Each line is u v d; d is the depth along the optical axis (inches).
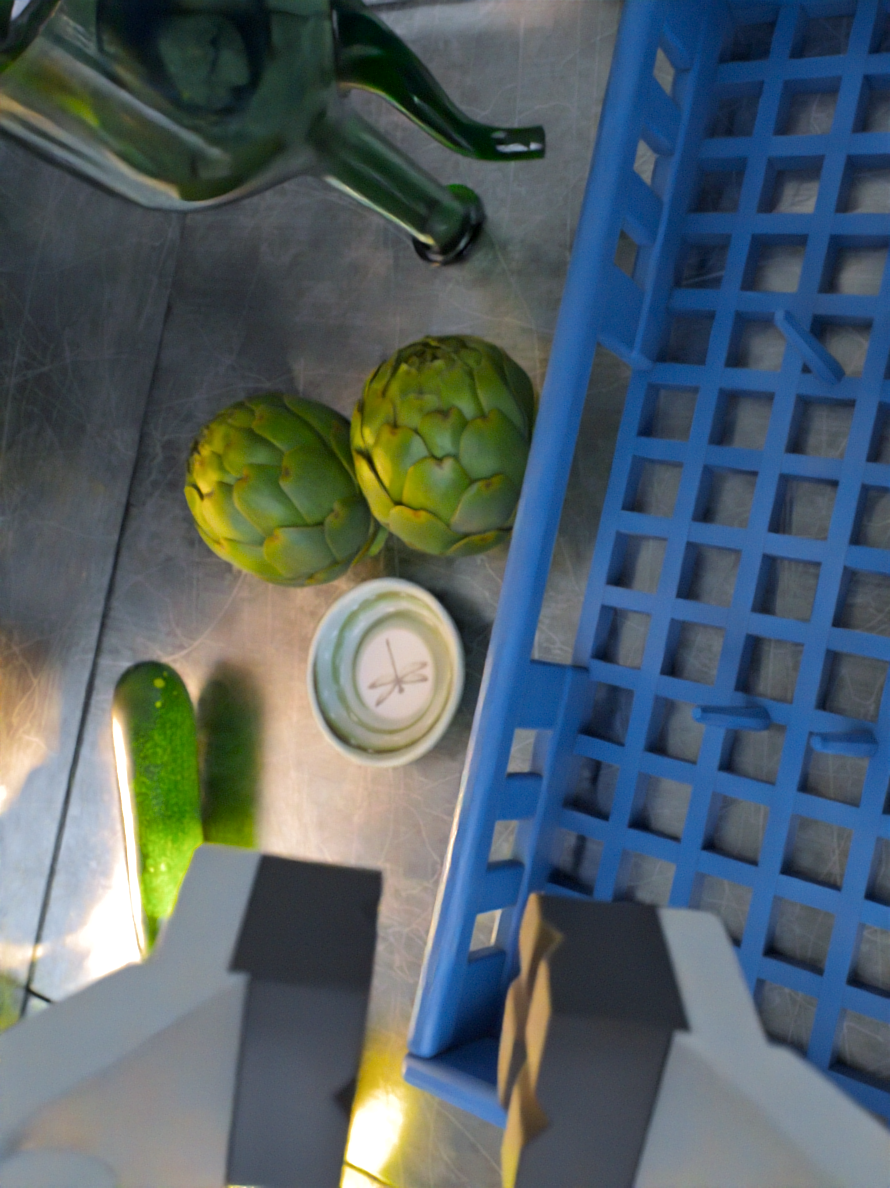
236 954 3.05
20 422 26.40
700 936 3.45
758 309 20.84
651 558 22.06
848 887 19.05
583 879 22.11
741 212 21.17
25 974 29.37
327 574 23.60
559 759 21.24
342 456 22.84
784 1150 2.70
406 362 20.98
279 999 3.02
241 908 3.24
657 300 21.24
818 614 19.74
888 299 19.67
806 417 20.82
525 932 3.65
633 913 3.52
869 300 19.85
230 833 26.64
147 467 29.21
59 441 27.37
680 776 20.70
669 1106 3.04
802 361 20.32
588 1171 3.20
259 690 26.63
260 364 27.62
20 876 28.69
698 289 21.46
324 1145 3.18
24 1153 2.30
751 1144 2.79
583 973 3.21
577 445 23.10
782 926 20.14
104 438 28.45
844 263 20.75
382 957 24.22
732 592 21.19
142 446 29.37
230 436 22.55
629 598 21.54
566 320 19.03
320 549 22.91
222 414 23.41
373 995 24.24
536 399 21.38
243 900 3.28
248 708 26.74
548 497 19.02
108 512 28.95
